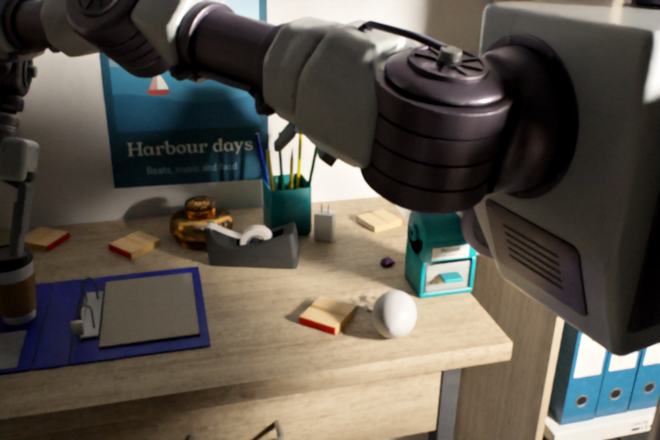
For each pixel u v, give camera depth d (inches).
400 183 18.53
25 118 46.27
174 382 33.14
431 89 17.24
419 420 38.80
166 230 49.04
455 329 37.70
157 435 34.53
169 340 36.23
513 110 18.75
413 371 35.62
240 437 35.96
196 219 46.23
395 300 35.81
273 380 33.52
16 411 31.08
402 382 37.30
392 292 36.52
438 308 39.71
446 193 18.42
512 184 19.55
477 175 18.47
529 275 22.96
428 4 50.24
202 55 23.07
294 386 34.01
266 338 36.68
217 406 34.75
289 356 35.21
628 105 16.98
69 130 47.34
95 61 45.93
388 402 37.63
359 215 50.73
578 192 19.02
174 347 35.65
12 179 32.25
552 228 20.37
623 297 19.44
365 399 37.11
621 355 20.69
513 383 53.75
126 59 25.88
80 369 34.00
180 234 46.11
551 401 52.69
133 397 32.08
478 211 24.07
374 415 37.76
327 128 19.54
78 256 45.17
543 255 21.40
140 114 48.09
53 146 47.50
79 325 34.93
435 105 17.21
